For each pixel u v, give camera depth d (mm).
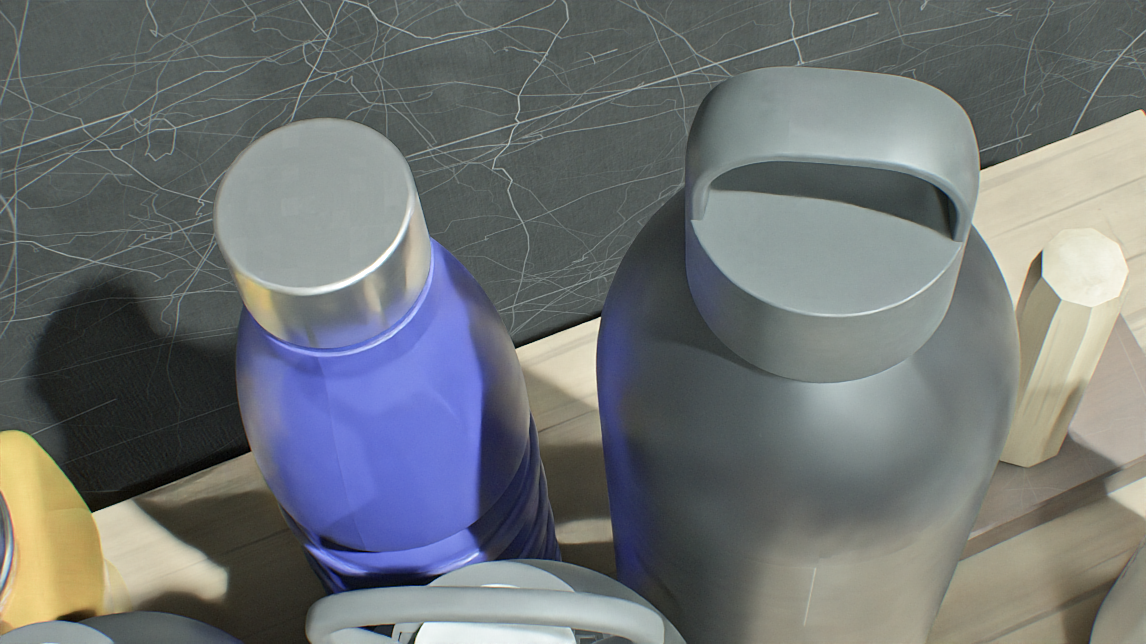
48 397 612
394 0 503
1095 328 460
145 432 658
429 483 407
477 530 447
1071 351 471
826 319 289
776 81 283
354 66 522
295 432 393
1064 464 544
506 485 436
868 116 278
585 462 578
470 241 629
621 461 352
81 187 521
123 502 582
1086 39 666
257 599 564
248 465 585
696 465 328
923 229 295
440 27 522
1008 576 551
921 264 292
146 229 552
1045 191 614
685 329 323
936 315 306
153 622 366
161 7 469
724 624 383
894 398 315
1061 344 469
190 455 686
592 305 702
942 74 650
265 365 385
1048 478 542
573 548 565
